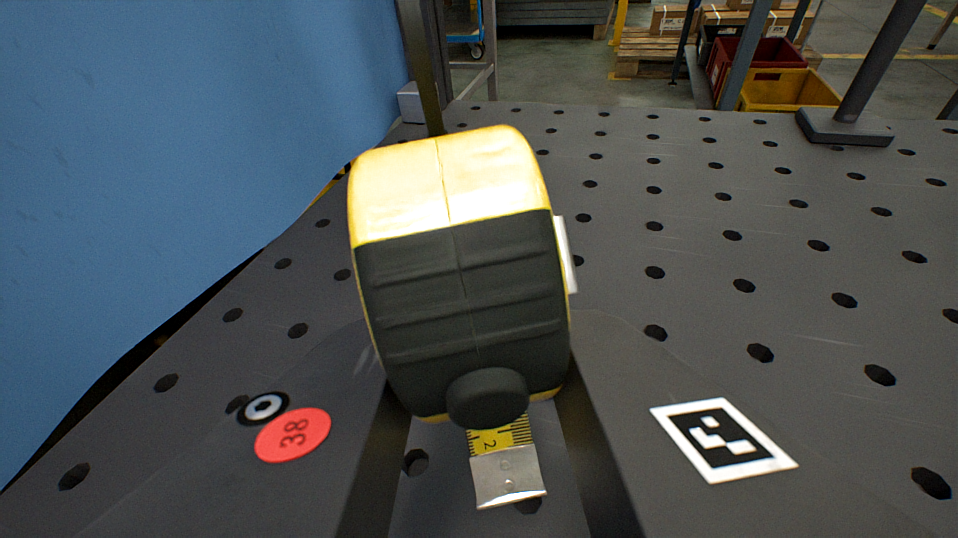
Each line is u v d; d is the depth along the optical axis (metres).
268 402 0.068
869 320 0.217
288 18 0.306
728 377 0.198
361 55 0.383
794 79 1.549
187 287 0.263
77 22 0.187
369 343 0.085
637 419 0.062
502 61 3.261
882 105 2.146
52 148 0.190
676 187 0.327
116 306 0.229
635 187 0.331
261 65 0.282
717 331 0.219
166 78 0.224
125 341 0.237
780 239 0.271
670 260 0.263
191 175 0.249
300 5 0.315
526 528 0.157
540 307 0.063
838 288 0.235
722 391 0.068
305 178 0.341
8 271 0.184
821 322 0.218
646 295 0.242
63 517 0.172
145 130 0.222
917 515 0.150
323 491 0.052
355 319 0.245
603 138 0.402
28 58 0.176
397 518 0.162
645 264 0.262
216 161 0.260
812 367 0.199
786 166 0.338
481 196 0.063
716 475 0.052
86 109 0.198
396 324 0.061
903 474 0.161
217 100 0.252
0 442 0.182
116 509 0.051
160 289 0.248
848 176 0.327
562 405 0.091
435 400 0.072
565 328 0.066
